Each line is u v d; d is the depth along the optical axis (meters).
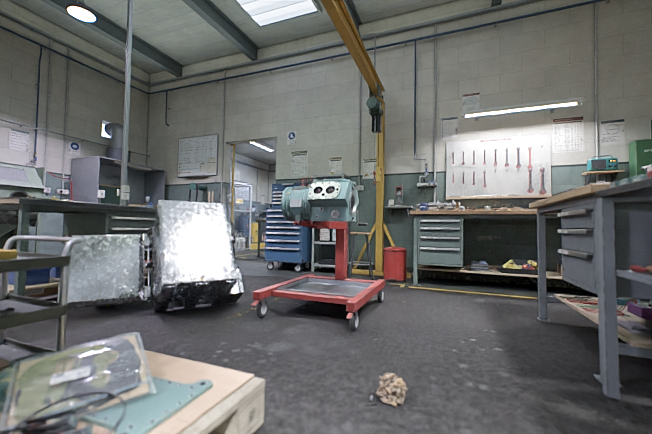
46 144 4.981
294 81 5.349
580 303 2.106
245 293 3.147
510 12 4.158
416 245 3.785
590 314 1.834
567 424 1.113
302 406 1.184
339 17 2.786
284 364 1.540
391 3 4.482
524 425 1.100
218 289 2.484
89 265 2.356
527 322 2.330
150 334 1.936
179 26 5.090
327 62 5.130
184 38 5.411
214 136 5.939
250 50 5.483
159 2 4.559
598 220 1.372
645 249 1.421
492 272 3.568
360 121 4.855
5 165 4.224
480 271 3.634
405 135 4.599
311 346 1.777
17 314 1.087
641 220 1.431
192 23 5.008
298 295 2.323
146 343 1.789
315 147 5.143
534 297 3.214
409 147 4.569
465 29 4.273
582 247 1.645
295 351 1.702
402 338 1.934
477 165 4.204
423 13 4.582
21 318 1.096
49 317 1.171
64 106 5.230
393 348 1.770
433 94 4.477
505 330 2.132
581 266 1.658
